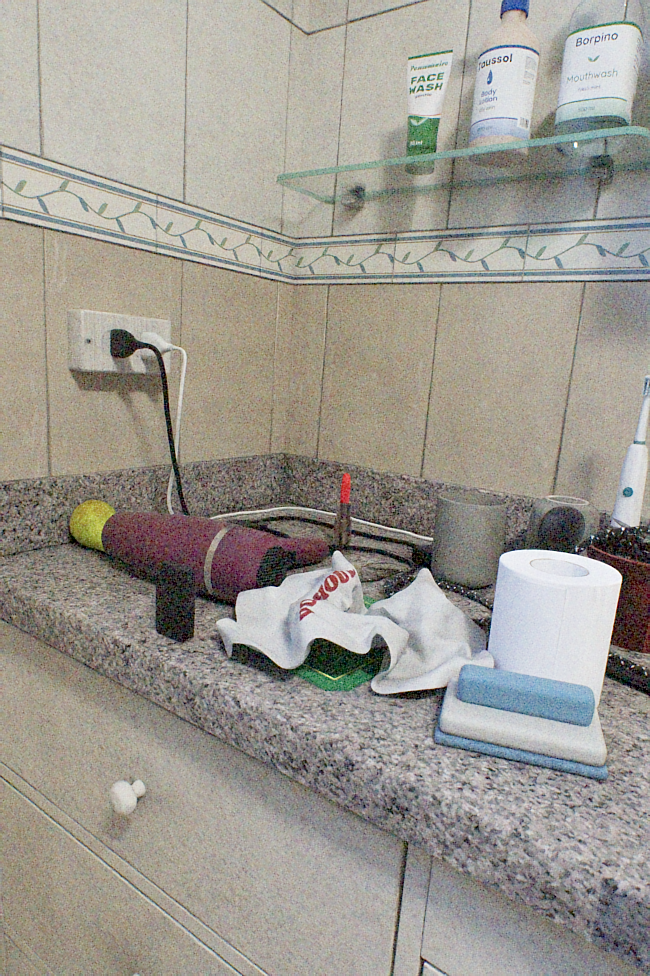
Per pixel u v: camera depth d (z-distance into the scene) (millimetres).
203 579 623
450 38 866
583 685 432
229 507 1020
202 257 908
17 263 704
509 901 380
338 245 1013
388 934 440
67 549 775
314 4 982
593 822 362
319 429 1088
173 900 588
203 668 506
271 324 1050
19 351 723
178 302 890
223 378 985
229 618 607
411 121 826
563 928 362
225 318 966
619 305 788
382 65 929
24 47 669
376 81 938
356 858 448
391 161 806
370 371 1010
